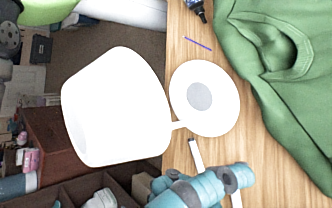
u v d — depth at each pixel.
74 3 0.506
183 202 0.115
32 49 4.587
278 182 0.337
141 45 1.817
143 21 0.746
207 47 0.483
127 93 0.246
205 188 0.124
